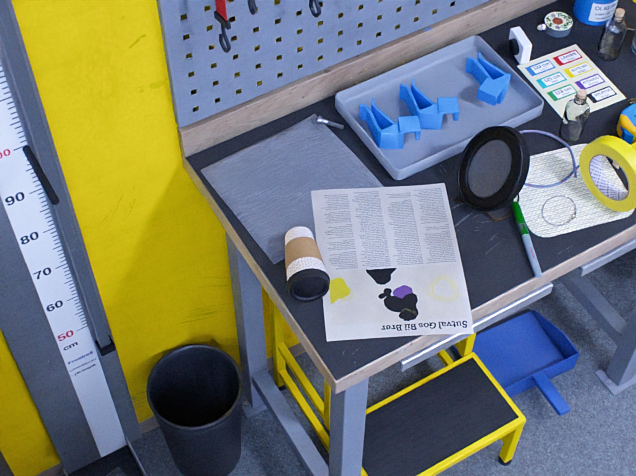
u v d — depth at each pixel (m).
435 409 2.145
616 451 2.315
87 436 2.204
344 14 1.670
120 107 1.578
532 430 2.346
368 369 1.489
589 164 1.625
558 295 2.566
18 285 1.736
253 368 2.230
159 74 1.571
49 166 1.545
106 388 2.108
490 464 2.296
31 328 1.838
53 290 1.794
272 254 1.592
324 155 1.700
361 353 1.488
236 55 1.629
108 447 2.284
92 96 1.532
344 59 1.750
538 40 1.883
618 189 1.636
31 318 1.818
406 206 1.649
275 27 1.608
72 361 1.976
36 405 2.020
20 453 2.129
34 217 1.639
